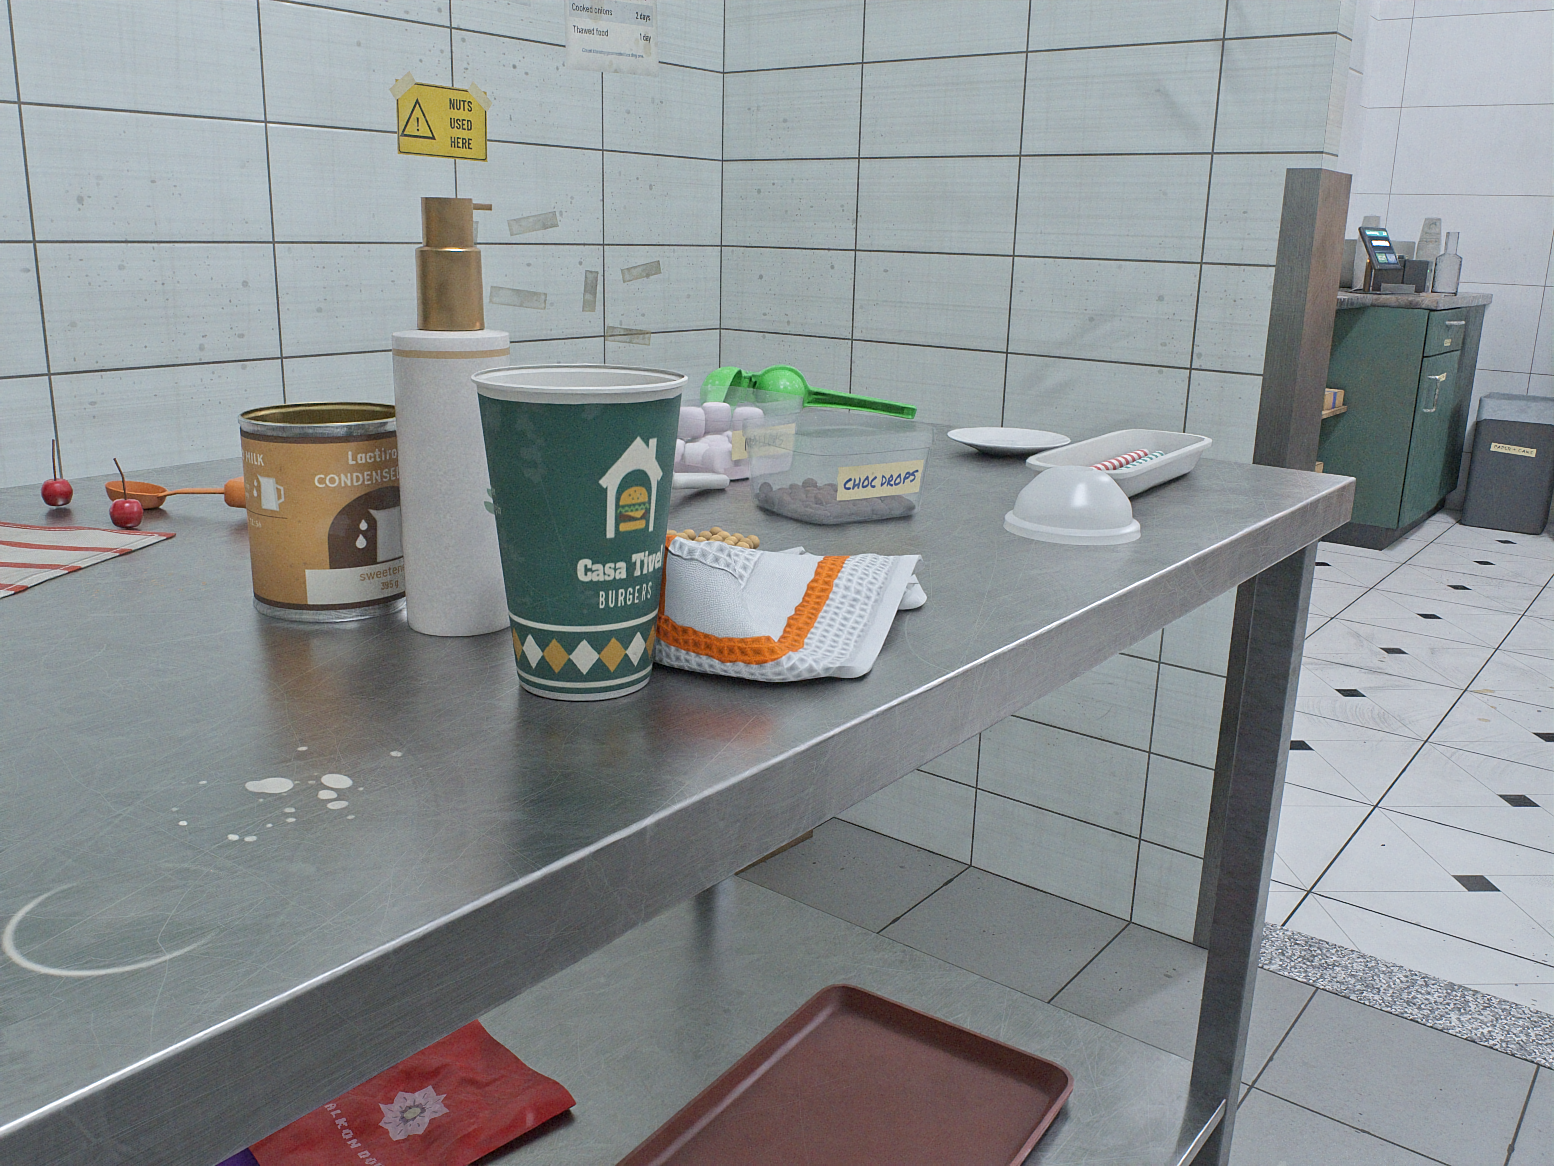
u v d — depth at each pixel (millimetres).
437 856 407
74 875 388
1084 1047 1333
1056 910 2121
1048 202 1939
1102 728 2053
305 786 455
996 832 2218
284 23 1616
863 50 2085
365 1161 1135
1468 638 3663
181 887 384
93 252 1484
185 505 899
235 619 644
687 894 461
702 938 1525
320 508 629
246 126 1602
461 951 378
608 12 2033
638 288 2200
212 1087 319
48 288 1453
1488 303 5236
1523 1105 1649
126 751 481
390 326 1824
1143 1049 1332
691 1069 1284
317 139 1682
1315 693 3181
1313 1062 1734
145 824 423
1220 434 1845
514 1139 1177
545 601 529
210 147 1571
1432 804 2555
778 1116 1214
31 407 1462
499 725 516
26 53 1388
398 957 359
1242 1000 1226
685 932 1537
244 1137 329
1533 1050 1763
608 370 578
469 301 600
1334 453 4742
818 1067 1288
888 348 2166
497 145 1913
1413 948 2024
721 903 1606
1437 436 4853
